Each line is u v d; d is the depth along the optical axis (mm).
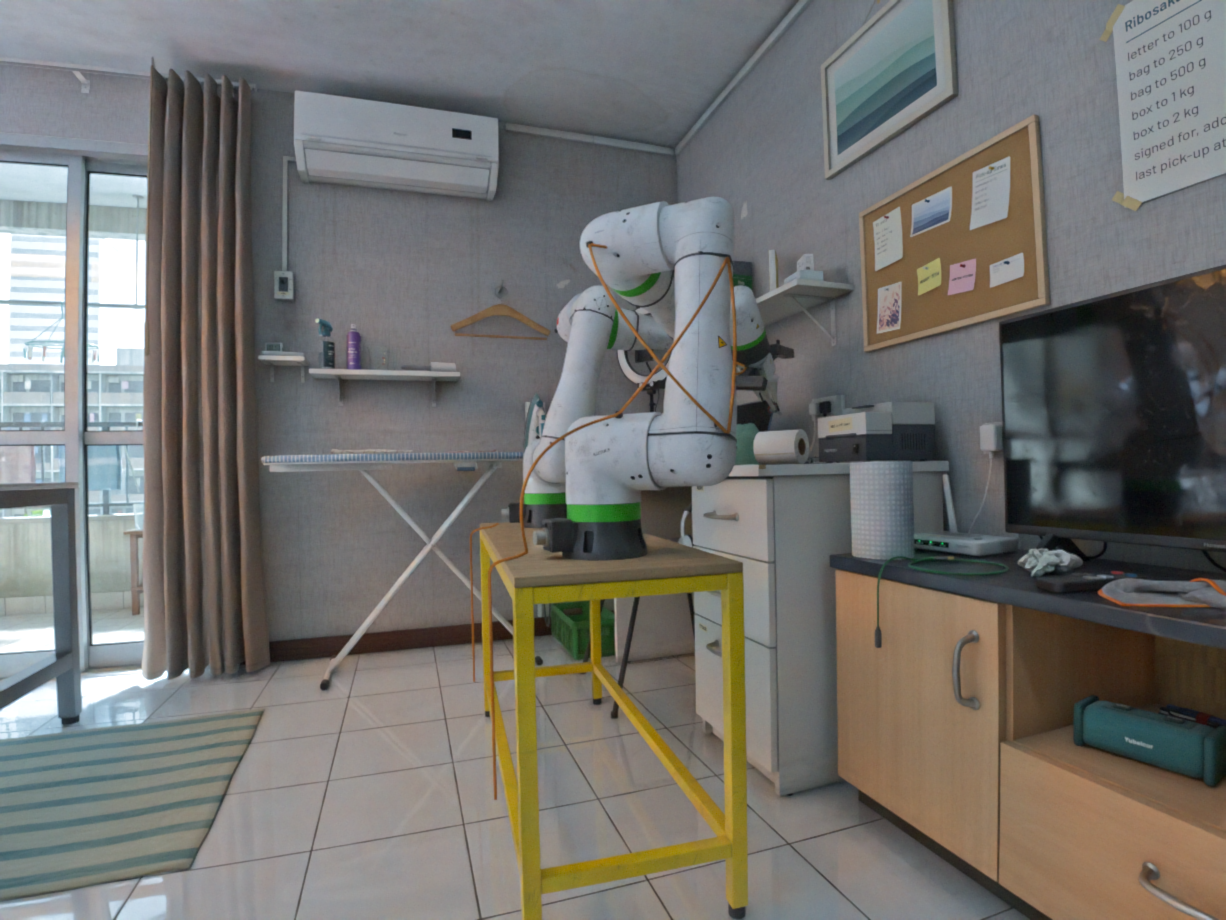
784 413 2228
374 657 2492
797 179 2117
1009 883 929
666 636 2417
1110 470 1014
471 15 2101
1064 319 1083
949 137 1512
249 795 1397
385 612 2586
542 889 901
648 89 2560
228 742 1669
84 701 1992
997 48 1372
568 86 2527
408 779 1476
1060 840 853
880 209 1734
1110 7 1132
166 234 2165
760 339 1530
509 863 1145
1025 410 1161
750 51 2324
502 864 1142
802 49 2064
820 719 1389
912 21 1592
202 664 2214
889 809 1178
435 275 2673
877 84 1724
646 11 2105
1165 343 929
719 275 1001
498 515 2744
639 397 2965
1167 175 1055
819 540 1394
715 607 1586
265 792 1412
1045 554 987
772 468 1344
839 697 1320
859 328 1847
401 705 1963
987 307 1417
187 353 2184
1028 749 919
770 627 1352
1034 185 1288
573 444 1081
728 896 993
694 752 1594
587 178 2900
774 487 1359
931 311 1574
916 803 1113
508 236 2777
